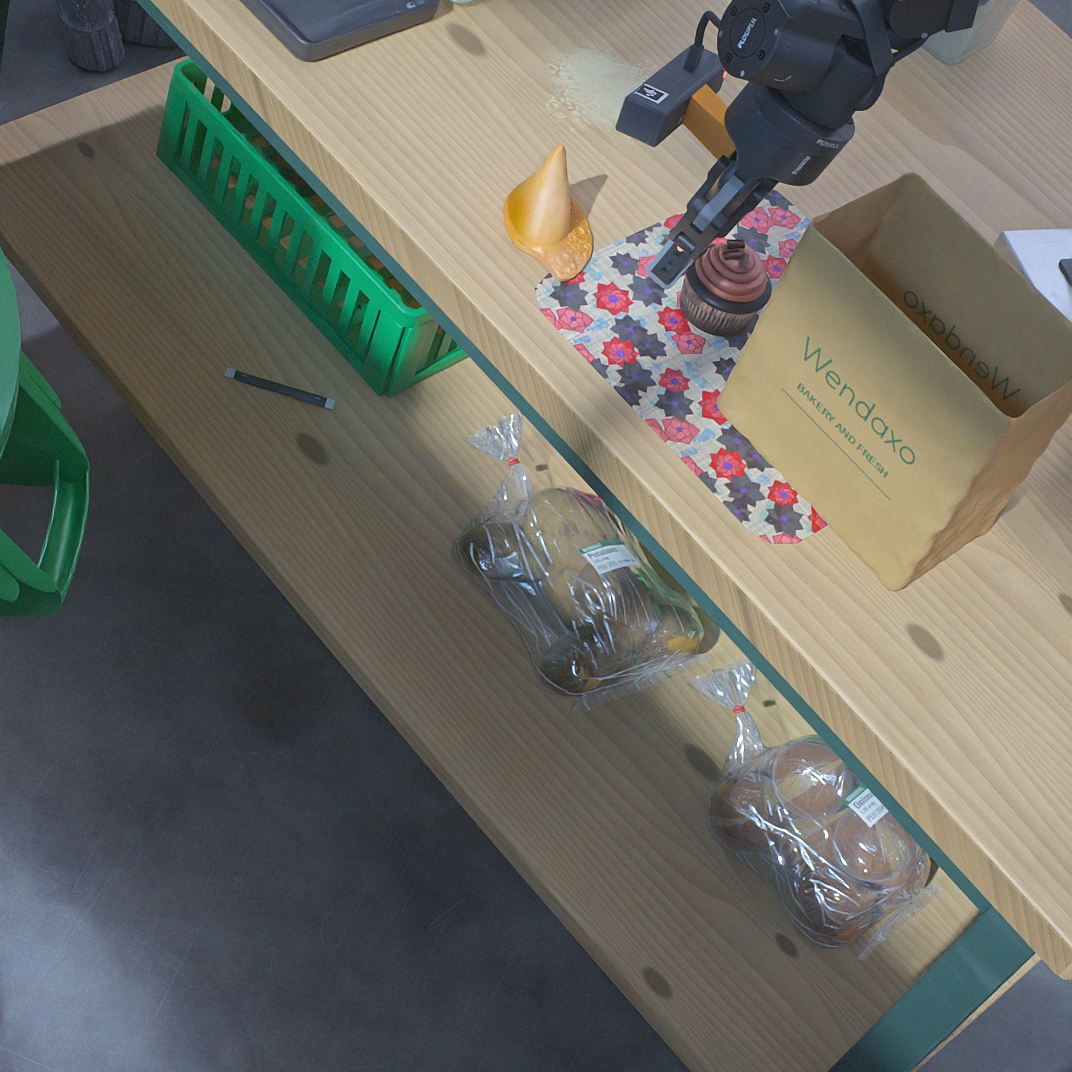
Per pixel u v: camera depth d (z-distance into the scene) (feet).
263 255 7.086
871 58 4.258
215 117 6.925
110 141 7.297
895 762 4.505
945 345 4.824
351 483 6.696
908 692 4.604
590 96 5.485
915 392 4.447
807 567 4.736
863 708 4.545
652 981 5.941
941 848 4.508
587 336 4.965
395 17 5.367
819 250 4.478
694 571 4.747
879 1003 6.090
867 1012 6.062
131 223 7.095
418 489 6.754
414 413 6.934
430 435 6.897
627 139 5.425
